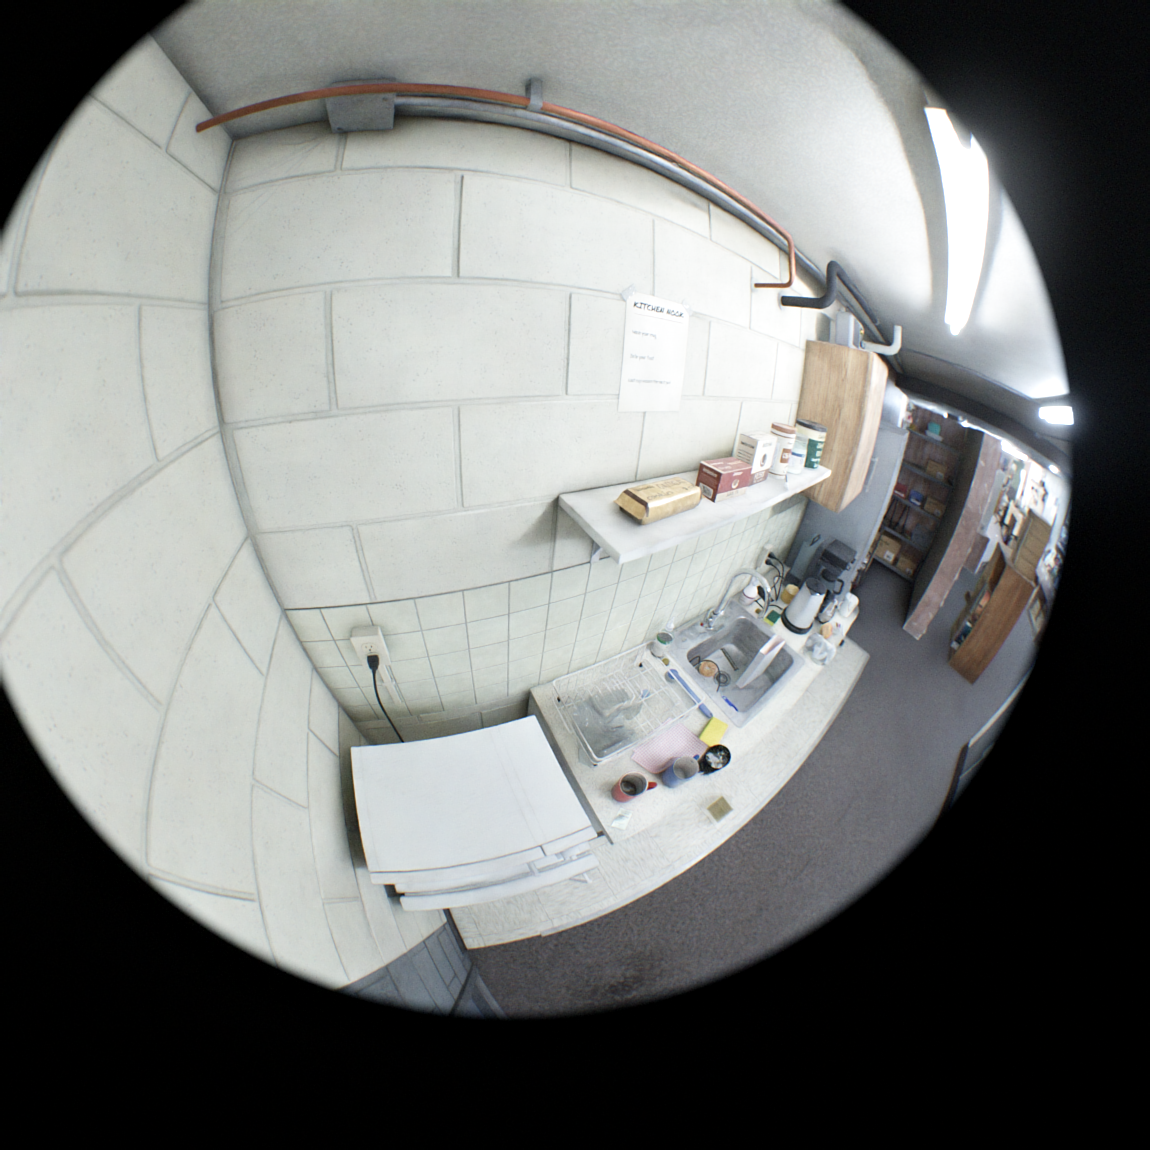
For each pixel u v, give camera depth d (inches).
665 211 20.87
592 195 18.94
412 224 16.21
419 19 4.47
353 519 21.27
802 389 36.05
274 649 17.67
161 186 4.87
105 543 4.96
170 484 10.08
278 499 18.84
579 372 23.39
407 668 27.87
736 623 43.92
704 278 24.34
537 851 11.93
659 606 38.95
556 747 28.35
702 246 23.15
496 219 17.67
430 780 17.86
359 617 24.04
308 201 13.27
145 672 4.91
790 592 44.55
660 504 21.29
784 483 27.94
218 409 15.43
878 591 70.59
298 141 11.00
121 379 6.30
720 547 39.85
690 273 23.68
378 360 18.53
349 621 23.85
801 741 35.91
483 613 28.26
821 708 41.49
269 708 13.53
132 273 5.48
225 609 13.01
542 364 22.21
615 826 17.03
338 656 24.71
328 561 21.55
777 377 33.01
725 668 40.45
